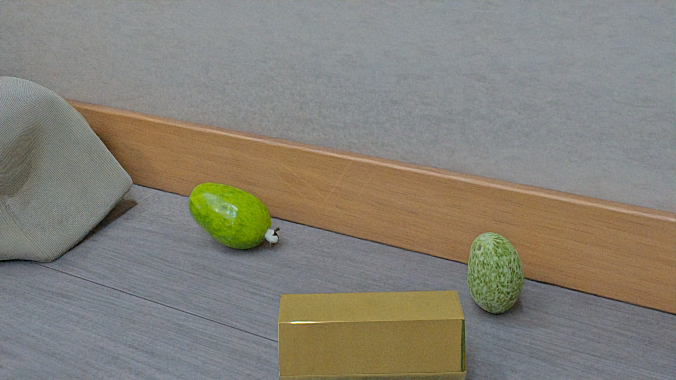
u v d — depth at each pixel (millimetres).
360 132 626
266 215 628
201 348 521
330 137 642
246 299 574
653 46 496
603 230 544
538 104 546
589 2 505
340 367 450
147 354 517
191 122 705
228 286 590
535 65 537
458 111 578
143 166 743
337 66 614
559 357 504
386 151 621
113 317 556
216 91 682
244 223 615
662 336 522
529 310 553
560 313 548
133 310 564
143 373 499
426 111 590
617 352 507
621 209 534
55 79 776
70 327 546
